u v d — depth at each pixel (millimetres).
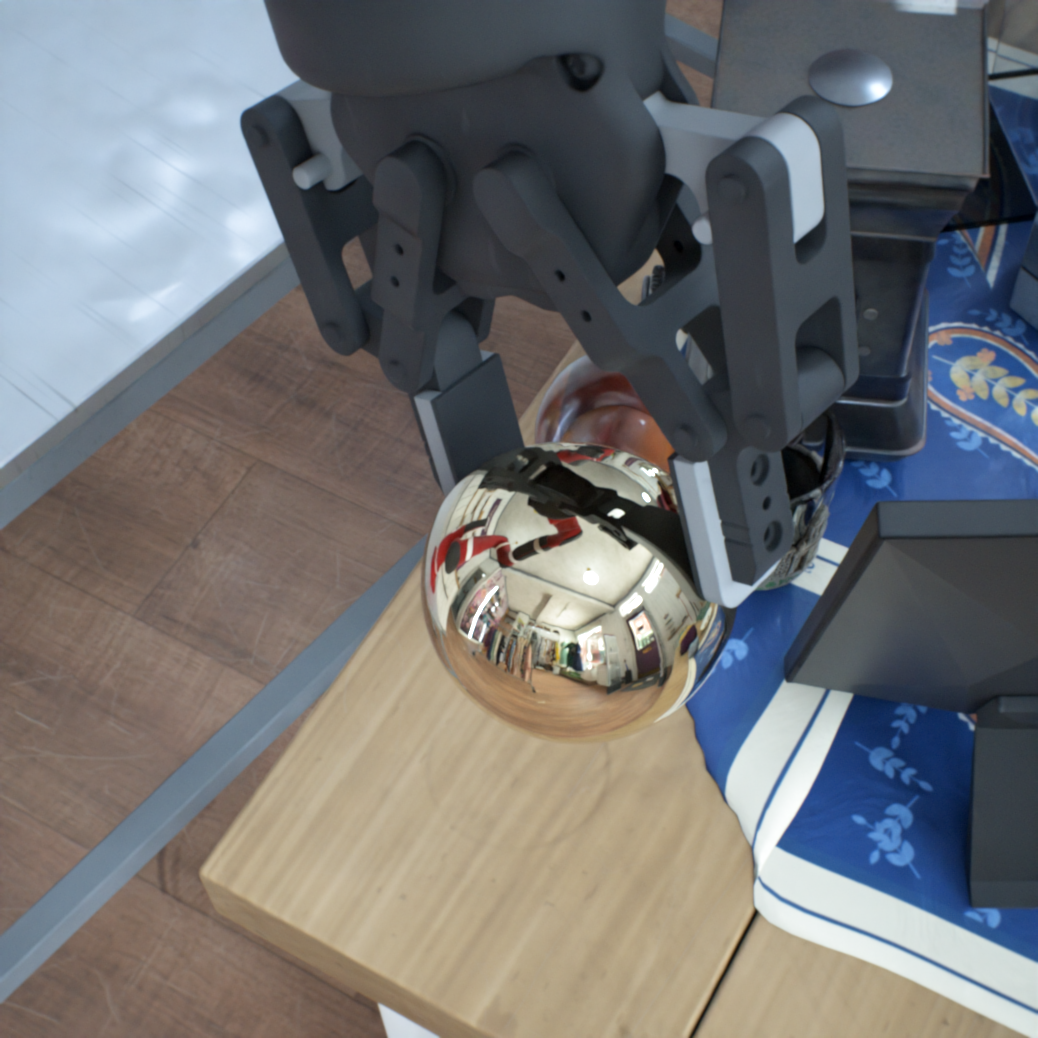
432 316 369
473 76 294
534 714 367
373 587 1282
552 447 368
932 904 526
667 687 364
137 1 1035
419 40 290
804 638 520
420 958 522
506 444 406
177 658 1490
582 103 304
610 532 353
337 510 1571
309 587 1526
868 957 517
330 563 1539
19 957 1132
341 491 1582
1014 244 674
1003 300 658
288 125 369
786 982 514
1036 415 627
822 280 309
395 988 521
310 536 1556
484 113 322
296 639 1496
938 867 532
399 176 335
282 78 993
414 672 577
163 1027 1310
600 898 531
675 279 340
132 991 1327
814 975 515
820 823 542
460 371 391
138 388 898
